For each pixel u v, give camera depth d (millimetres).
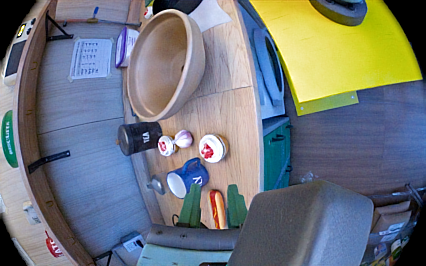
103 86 465
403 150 308
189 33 191
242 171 335
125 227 523
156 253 64
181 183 410
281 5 201
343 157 768
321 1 114
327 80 204
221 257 65
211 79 335
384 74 98
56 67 259
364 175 636
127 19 461
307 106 891
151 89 395
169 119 462
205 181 390
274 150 529
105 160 489
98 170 460
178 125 440
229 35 276
